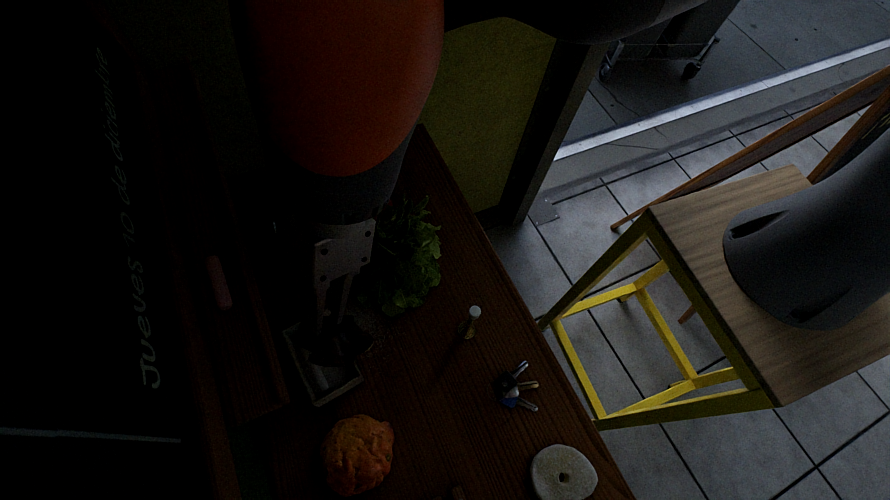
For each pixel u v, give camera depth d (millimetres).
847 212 536
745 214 711
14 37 239
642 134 1870
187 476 244
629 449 1243
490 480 462
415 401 493
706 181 1373
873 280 552
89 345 202
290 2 188
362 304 537
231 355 329
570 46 934
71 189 238
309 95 219
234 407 312
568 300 1119
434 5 214
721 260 695
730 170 1355
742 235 707
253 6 192
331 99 221
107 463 184
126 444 202
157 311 285
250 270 365
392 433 472
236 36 219
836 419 1347
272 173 282
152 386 244
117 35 398
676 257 704
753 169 1836
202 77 638
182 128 428
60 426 166
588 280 993
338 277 409
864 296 580
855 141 841
